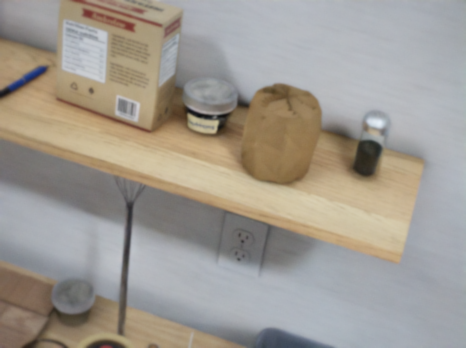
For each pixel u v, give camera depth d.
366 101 1.056
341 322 1.283
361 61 1.027
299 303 1.289
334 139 1.081
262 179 0.969
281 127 0.923
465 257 1.139
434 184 1.091
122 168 0.964
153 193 1.262
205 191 0.943
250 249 1.253
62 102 1.061
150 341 1.315
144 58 0.970
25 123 1.007
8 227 1.416
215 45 1.083
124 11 0.949
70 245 1.388
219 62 1.096
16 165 1.326
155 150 0.998
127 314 1.357
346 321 1.278
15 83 1.067
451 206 1.101
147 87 0.991
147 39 0.954
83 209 1.331
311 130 0.934
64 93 1.051
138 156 0.982
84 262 1.400
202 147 1.019
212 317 1.371
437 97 1.020
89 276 1.416
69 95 1.049
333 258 1.217
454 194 1.089
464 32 0.961
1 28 1.183
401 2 0.967
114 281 1.402
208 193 0.942
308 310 1.291
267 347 1.243
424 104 1.031
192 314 1.383
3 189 1.368
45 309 1.322
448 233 1.126
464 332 1.213
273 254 1.251
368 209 0.960
